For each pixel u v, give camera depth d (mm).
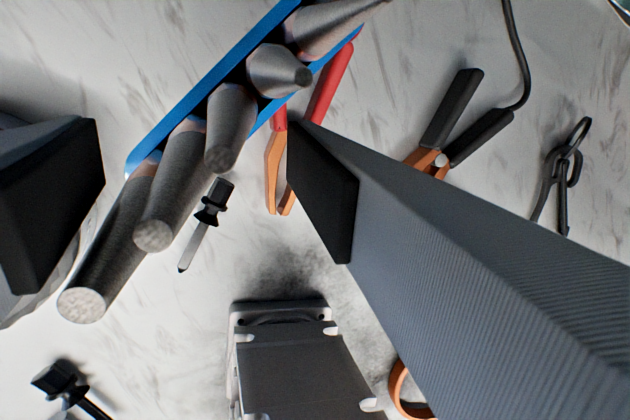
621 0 222
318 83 185
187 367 221
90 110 167
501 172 242
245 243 207
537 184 253
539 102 233
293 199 190
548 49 223
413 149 219
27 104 160
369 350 256
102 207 181
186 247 191
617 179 274
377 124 208
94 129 58
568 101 239
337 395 161
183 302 207
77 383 205
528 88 220
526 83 220
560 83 233
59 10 154
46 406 205
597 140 257
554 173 248
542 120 238
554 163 252
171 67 171
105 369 207
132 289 197
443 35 202
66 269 145
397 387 259
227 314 217
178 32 167
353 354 253
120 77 166
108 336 201
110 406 214
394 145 214
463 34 205
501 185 245
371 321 249
